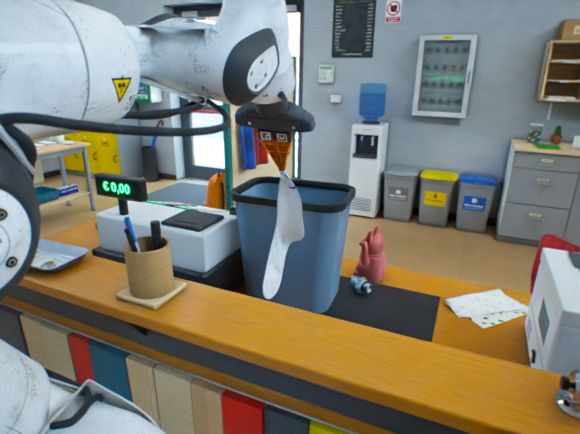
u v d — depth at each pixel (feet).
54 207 15.220
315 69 14.754
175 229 3.274
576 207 11.257
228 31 1.652
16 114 0.793
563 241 5.326
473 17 12.253
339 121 14.978
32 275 2.849
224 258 3.494
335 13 13.862
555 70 11.790
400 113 14.003
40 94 0.934
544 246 5.425
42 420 1.156
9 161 0.788
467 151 13.487
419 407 1.792
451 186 13.027
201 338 2.240
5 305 3.604
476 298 3.550
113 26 1.106
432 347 2.152
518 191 11.754
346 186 3.398
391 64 13.637
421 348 2.144
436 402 1.791
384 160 14.432
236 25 1.658
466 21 12.362
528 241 12.247
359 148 14.135
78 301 2.623
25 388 1.104
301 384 2.422
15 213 0.772
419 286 3.793
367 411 2.279
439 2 12.502
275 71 1.843
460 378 1.933
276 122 2.318
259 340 2.197
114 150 18.015
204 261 3.236
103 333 3.096
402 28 13.160
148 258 2.426
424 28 12.897
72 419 1.305
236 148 9.163
